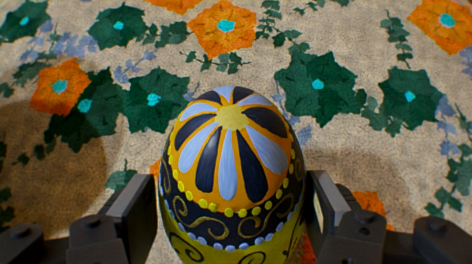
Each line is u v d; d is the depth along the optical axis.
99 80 0.243
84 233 0.092
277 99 0.232
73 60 0.252
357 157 0.211
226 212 0.111
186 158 0.113
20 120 0.228
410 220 0.191
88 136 0.221
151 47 0.256
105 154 0.215
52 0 0.286
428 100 0.229
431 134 0.217
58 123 0.226
